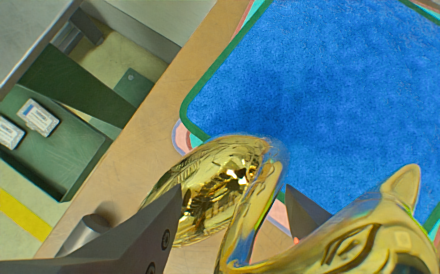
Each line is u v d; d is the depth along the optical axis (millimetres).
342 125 220
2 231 1079
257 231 73
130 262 74
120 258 69
